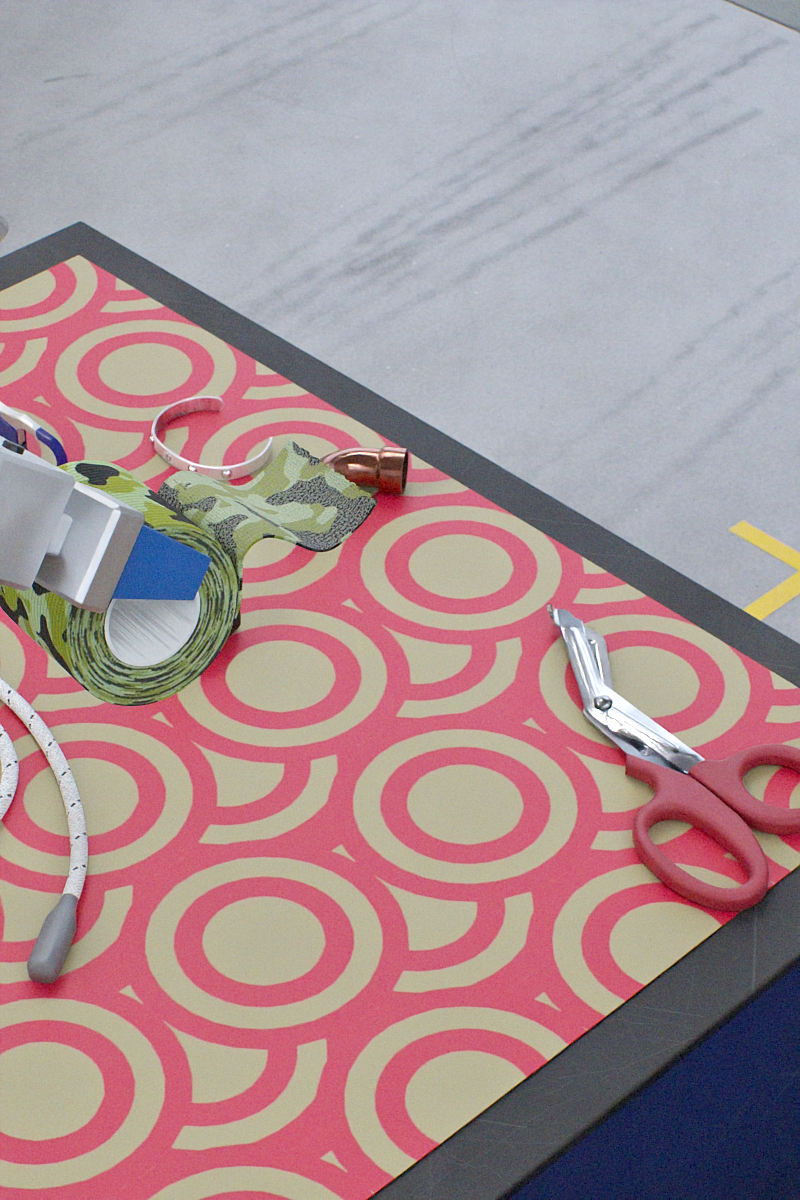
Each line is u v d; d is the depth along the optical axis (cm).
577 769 110.6
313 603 119.0
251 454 128.0
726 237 326.0
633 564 121.9
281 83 356.2
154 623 74.9
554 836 107.4
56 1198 92.1
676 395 297.9
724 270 319.7
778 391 299.0
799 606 268.1
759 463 287.8
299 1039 98.4
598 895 104.7
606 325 309.2
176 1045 98.0
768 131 348.4
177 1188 92.6
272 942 102.3
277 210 328.9
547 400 296.5
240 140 343.2
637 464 287.1
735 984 101.2
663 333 308.1
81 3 375.7
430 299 312.9
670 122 349.6
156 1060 97.4
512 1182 93.4
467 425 292.3
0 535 66.0
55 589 67.8
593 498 282.0
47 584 68.0
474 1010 99.7
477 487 126.4
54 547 67.6
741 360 303.9
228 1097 96.0
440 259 320.2
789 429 293.1
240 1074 96.9
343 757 110.9
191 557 71.6
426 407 294.9
